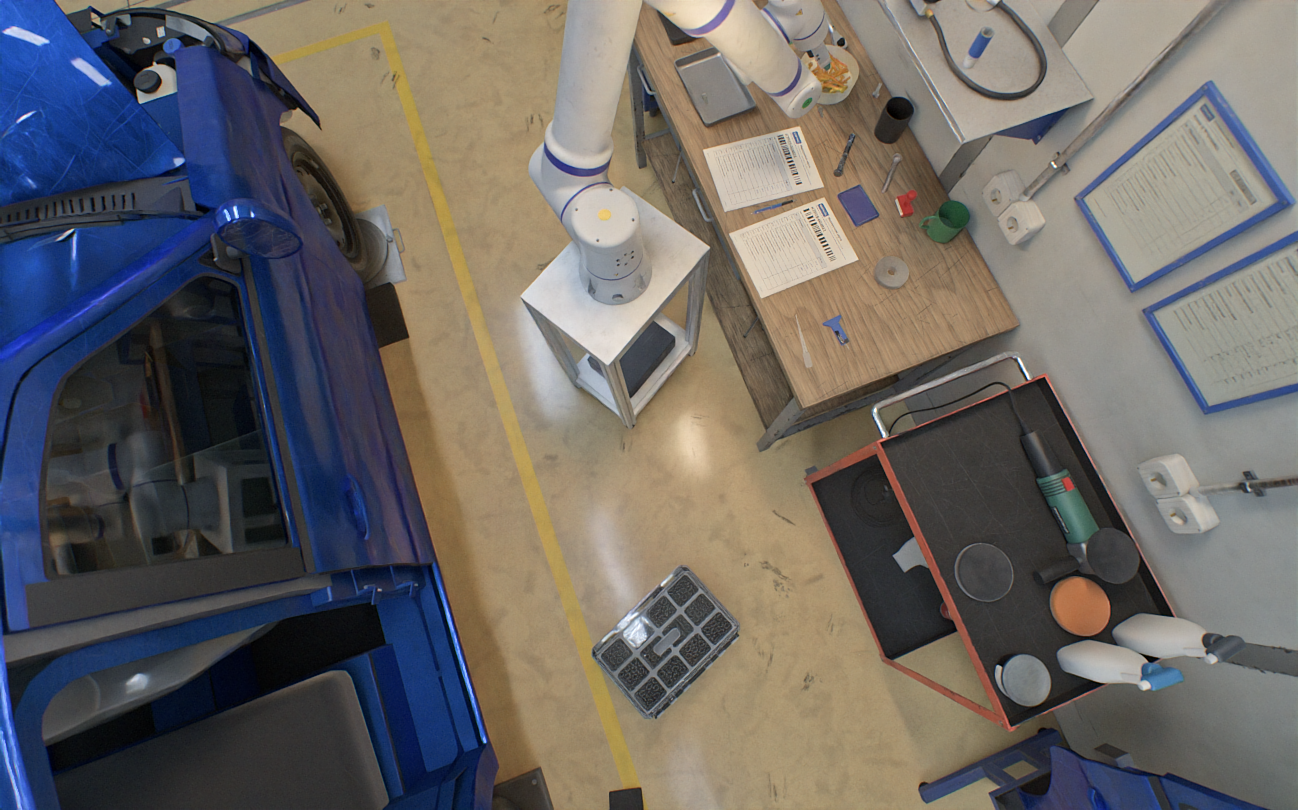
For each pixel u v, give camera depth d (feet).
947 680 7.132
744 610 7.339
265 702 5.172
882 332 5.057
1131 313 4.004
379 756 5.473
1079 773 4.653
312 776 5.050
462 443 7.846
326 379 5.296
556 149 4.210
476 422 7.912
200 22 6.129
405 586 5.632
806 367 4.987
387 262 8.404
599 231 4.309
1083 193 3.973
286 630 6.446
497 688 7.138
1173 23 3.104
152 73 5.794
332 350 5.682
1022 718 4.236
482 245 8.522
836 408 7.364
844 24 5.822
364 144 8.935
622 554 7.505
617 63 3.615
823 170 5.430
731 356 8.111
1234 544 3.861
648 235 5.329
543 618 7.327
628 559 7.490
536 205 8.669
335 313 6.024
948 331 5.057
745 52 3.576
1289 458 3.331
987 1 3.865
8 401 3.144
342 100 9.126
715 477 7.727
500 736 7.013
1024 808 5.933
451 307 8.300
